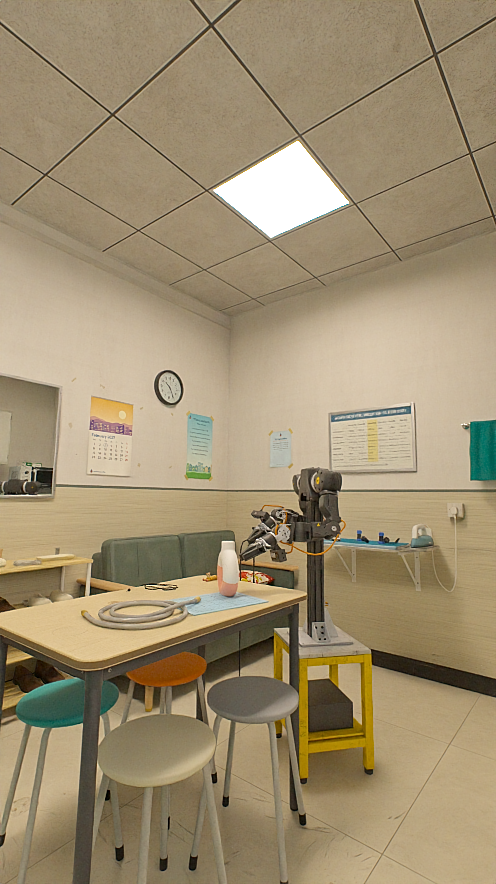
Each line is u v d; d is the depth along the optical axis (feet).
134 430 10.398
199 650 6.290
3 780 5.645
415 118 6.447
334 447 10.780
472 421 8.729
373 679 8.872
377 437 10.122
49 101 6.256
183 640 3.804
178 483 11.373
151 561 9.538
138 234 9.330
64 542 8.856
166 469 11.088
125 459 10.120
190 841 4.676
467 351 9.151
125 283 10.502
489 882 4.255
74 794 5.386
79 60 5.671
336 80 5.881
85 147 7.049
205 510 12.084
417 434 9.598
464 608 8.668
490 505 8.580
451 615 8.798
